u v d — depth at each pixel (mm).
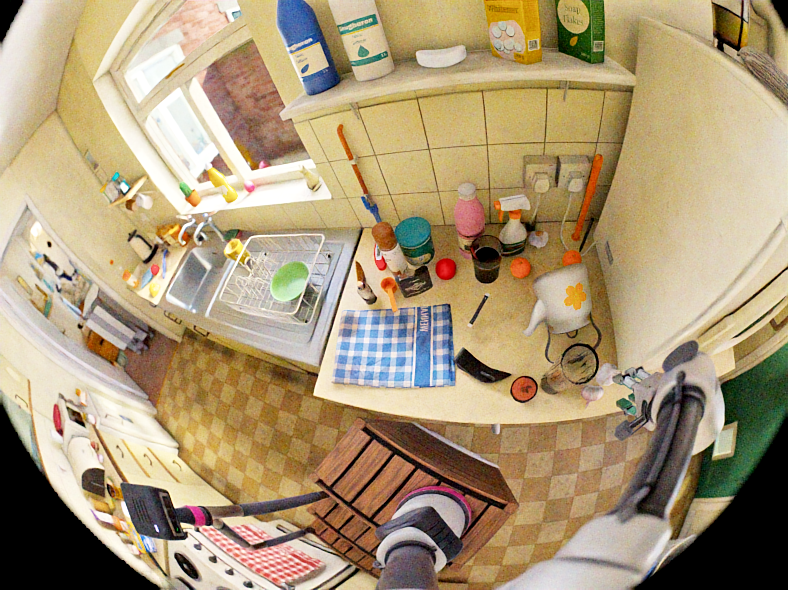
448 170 755
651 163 364
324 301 849
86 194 1134
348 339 728
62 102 645
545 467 854
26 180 498
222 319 901
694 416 82
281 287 888
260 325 846
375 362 668
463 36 476
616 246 547
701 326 201
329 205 966
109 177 1182
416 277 718
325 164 819
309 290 901
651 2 254
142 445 854
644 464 81
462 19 447
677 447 67
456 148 695
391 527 254
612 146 563
